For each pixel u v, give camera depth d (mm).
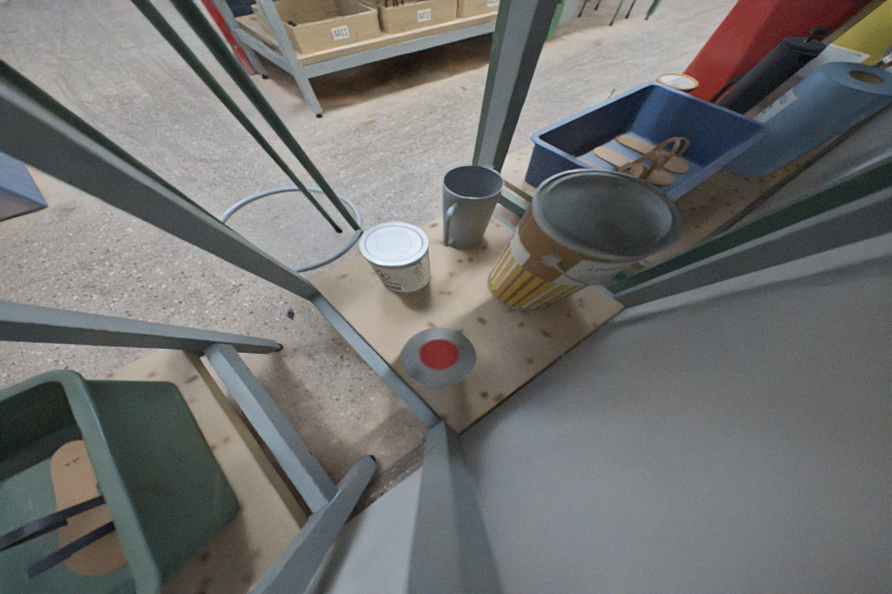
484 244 491
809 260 281
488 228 509
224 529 294
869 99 454
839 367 148
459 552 112
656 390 232
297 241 738
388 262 309
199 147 901
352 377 577
